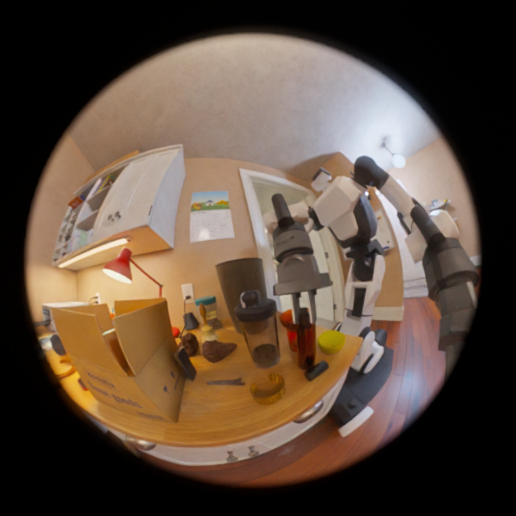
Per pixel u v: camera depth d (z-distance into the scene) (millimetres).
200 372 138
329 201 322
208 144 587
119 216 175
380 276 201
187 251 545
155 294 419
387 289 498
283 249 186
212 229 622
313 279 146
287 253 192
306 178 1280
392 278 448
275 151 809
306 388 74
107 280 251
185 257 534
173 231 514
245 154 829
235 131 505
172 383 62
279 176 1069
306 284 152
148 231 277
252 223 717
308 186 1322
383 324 412
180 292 483
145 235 289
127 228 200
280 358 180
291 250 183
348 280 351
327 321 1134
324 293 1252
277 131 526
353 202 223
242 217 723
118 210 175
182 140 421
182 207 577
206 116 261
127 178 191
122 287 316
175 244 524
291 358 169
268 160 951
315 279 144
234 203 728
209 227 618
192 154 639
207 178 696
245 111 285
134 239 270
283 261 198
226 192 721
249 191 790
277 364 161
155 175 272
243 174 826
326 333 178
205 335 297
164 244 430
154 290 421
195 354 210
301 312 155
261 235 726
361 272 294
